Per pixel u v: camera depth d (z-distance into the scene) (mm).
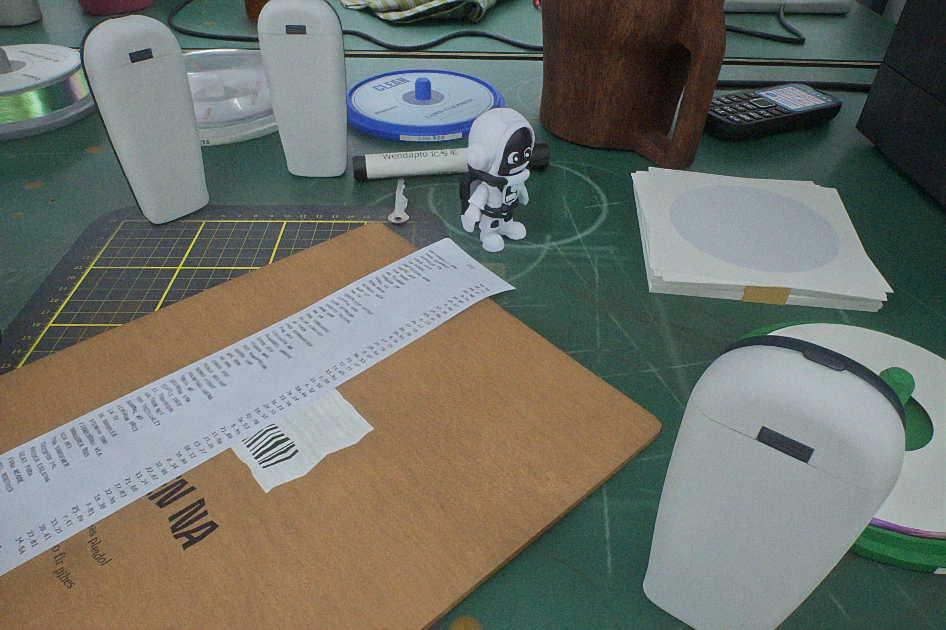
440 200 444
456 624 223
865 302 359
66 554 231
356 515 247
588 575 238
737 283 358
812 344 161
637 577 238
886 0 1016
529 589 234
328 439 275
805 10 945
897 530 245
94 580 224
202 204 420
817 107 545
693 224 403
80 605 217
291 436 276
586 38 453
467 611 227
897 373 274
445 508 251
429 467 265
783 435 157
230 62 641
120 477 257
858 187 476
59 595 220
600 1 428
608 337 340
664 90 480
